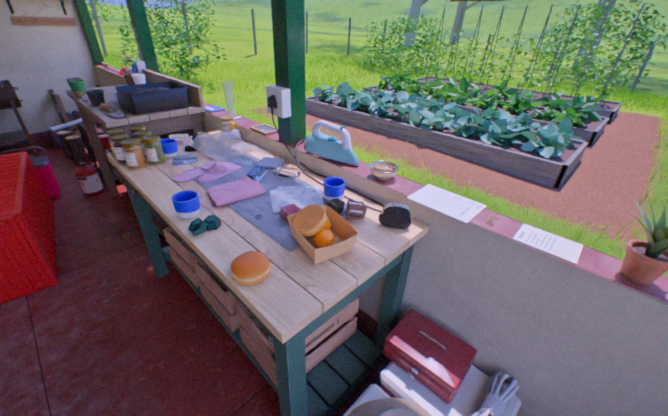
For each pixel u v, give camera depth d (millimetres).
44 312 1630
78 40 3586
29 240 1627
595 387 837
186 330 1557
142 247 2111
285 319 692
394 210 984
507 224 925
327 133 4382
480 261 954
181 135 1615
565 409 920
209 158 1485
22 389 1293
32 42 3336
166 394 1290
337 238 954
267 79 8053
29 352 1435
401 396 993
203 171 1329
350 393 1219
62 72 3592
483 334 1039
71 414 1216
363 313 1493
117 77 3186
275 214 1063
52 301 1694
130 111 1782
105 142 2728
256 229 988
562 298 820
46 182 2523
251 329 1164
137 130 1474
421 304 1197
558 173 3099
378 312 1408
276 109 1370
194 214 1026
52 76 3545
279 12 1215
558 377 902
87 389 1299
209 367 1394
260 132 1611
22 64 3344
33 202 1941
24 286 1708
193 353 1451
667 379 716
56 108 3643
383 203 1159
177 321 1602
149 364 1399
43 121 3633
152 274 1891
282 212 1031
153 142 1357
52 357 1417
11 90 3006
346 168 1253
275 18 1242
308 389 1165
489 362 1061
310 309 718
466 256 983
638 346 735
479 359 1088
